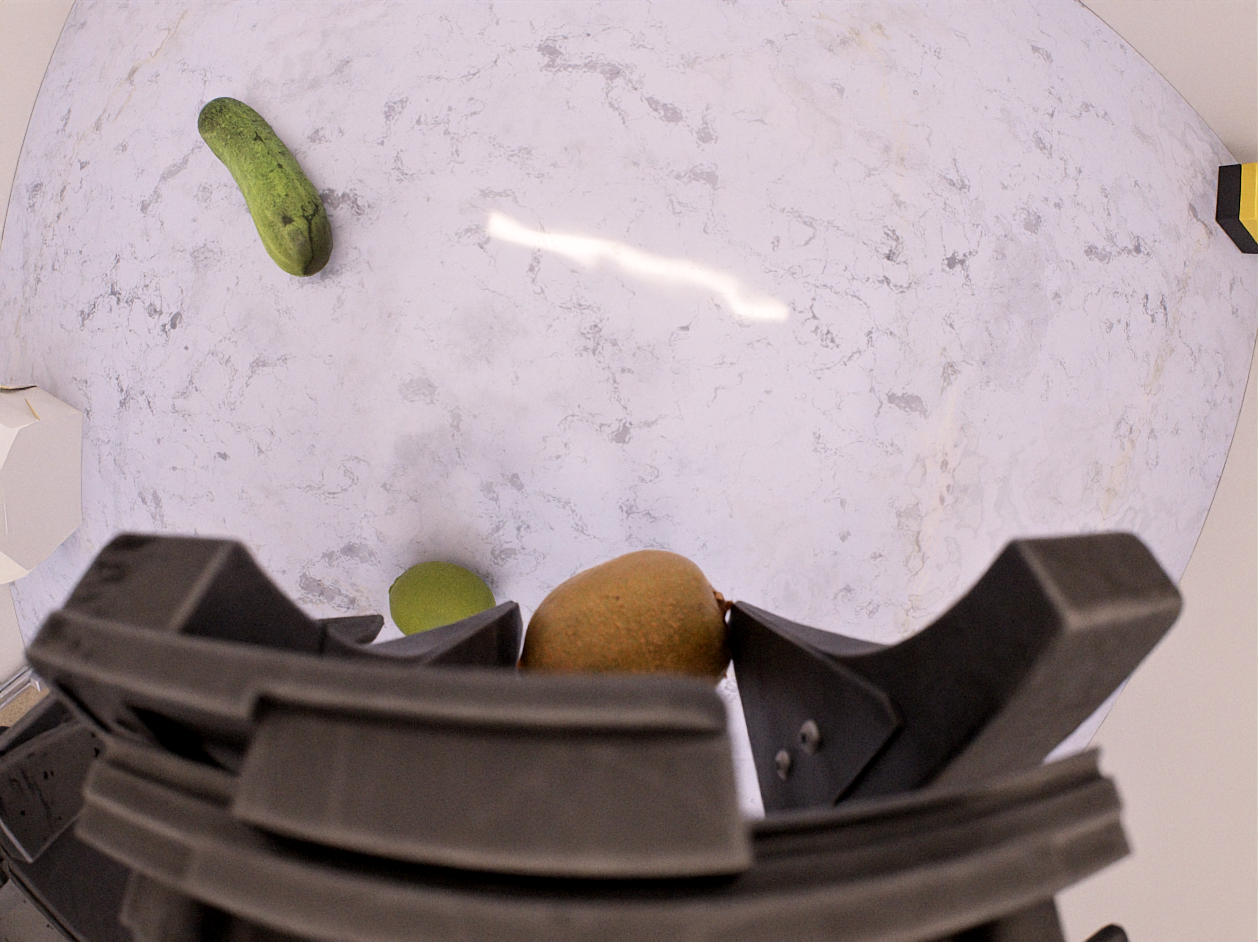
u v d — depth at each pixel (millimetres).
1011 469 362
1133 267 317
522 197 305
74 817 64
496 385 337
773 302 327
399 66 274
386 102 281
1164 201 298
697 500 362
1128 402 349
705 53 280
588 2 267
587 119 292
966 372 341
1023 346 336
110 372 318
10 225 265
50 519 302
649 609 128
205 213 292
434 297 320
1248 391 342
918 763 54
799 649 94
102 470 341
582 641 127
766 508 365
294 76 269
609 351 334
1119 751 412
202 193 287
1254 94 183
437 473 352
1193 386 345
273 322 319
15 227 267
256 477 348
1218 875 220
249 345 322
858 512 367
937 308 329
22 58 182
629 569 136
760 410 346
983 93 283
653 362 336
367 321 322
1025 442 357
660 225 313
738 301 327
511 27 271
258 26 252
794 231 315
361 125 285
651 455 352
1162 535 387
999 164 298
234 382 328
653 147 299
